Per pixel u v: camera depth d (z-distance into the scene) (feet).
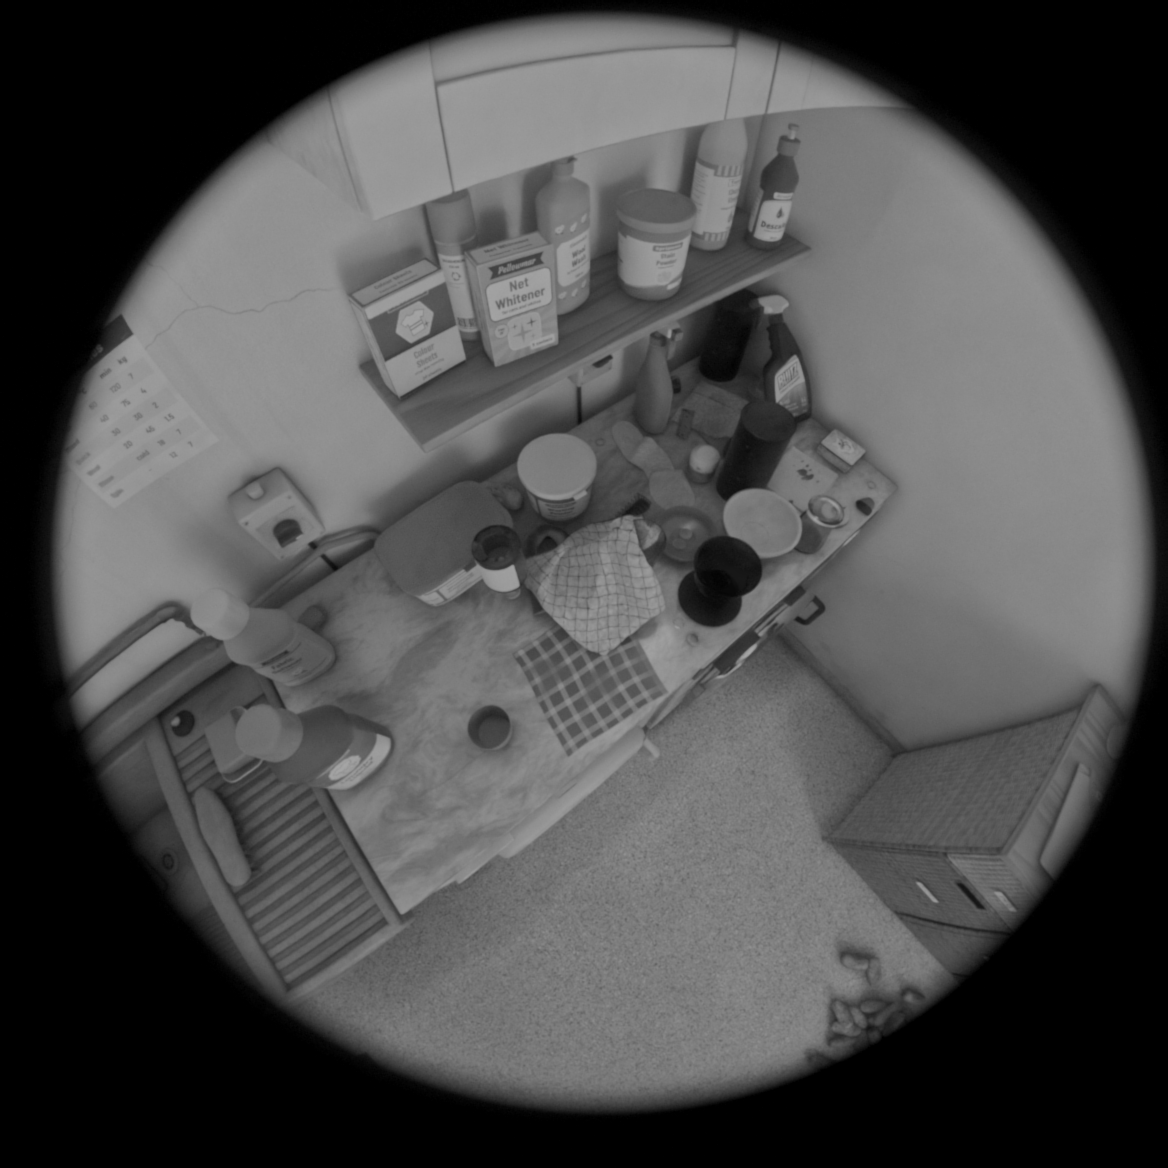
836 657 5.228
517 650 2.737
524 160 1.043
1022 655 3.235
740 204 3.023
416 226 1.872
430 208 1.703
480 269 1.752
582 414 3.653
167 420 1.721
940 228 2.194
